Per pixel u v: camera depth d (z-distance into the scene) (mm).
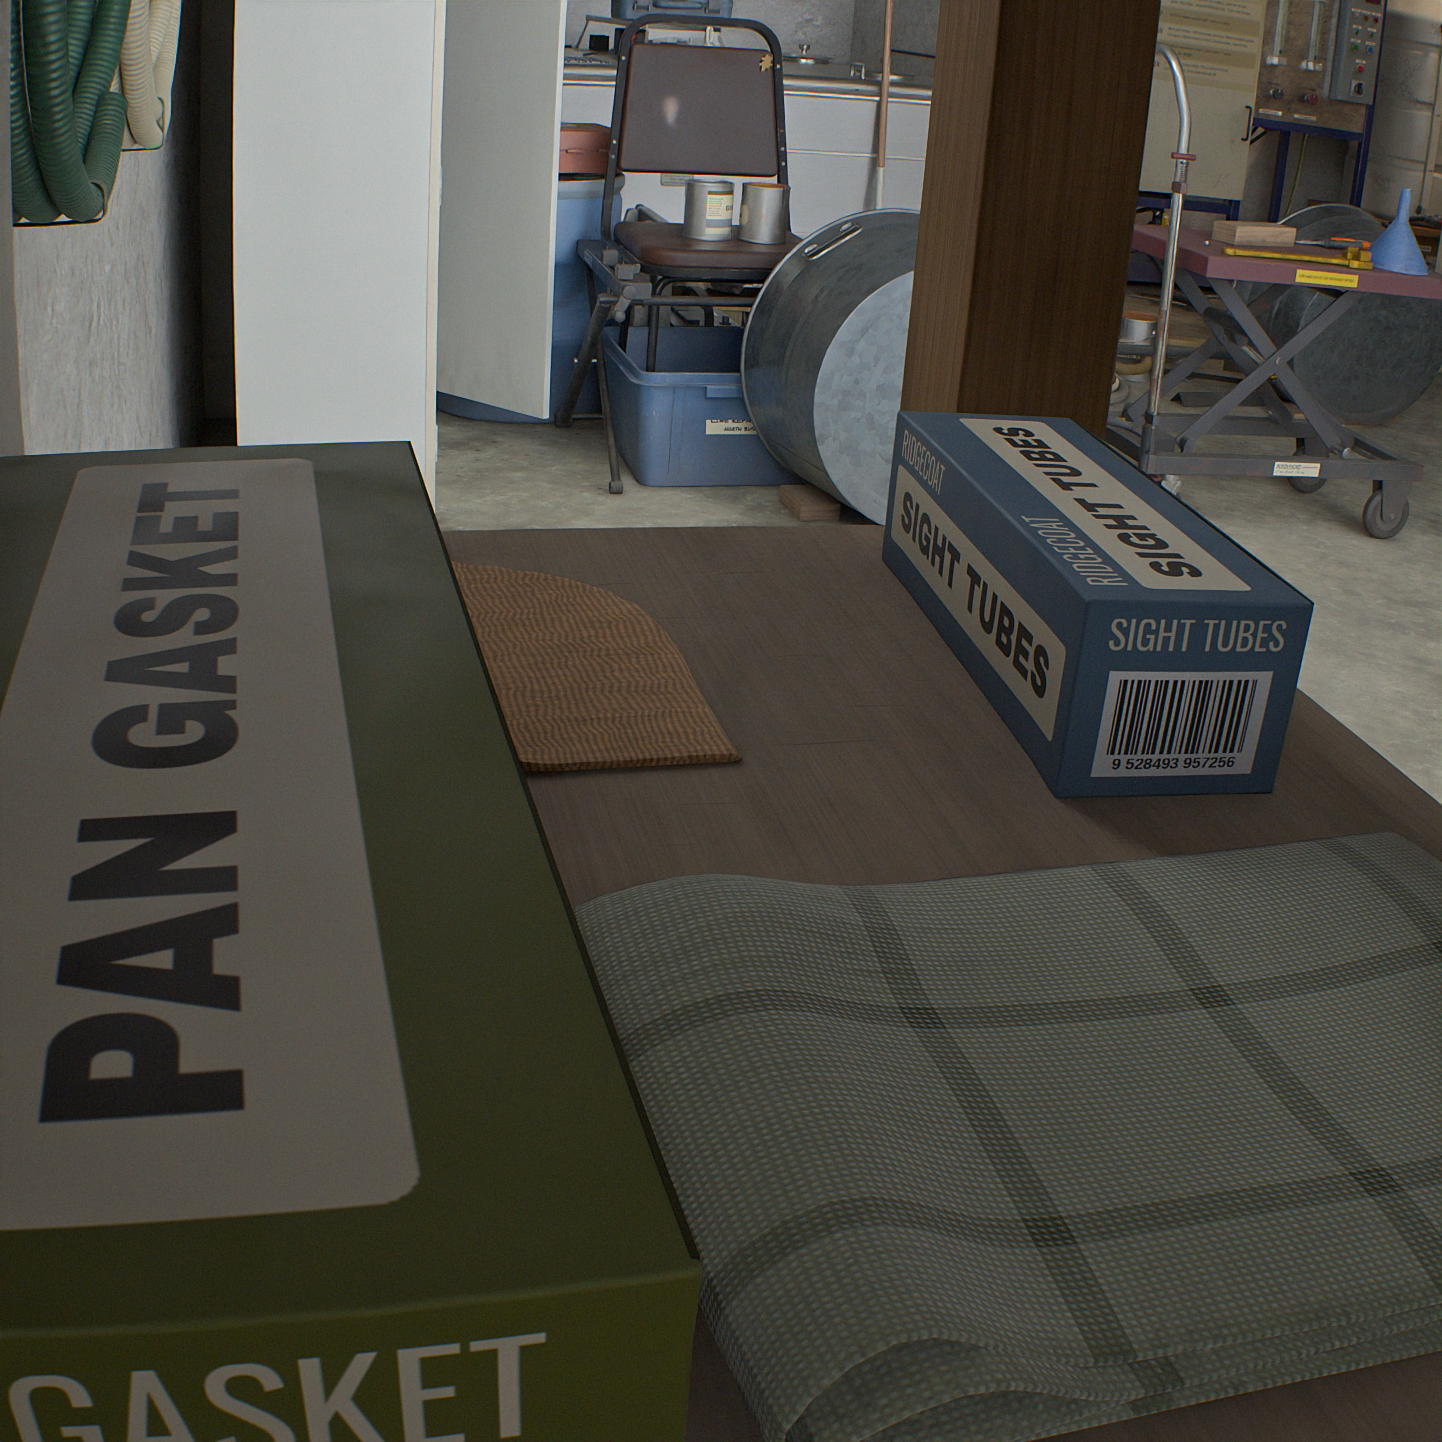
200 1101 172
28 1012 183
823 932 357
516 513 3318
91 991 189
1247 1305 263
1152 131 6321
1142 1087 325
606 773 449
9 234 771
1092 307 650
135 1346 142
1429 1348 262
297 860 221
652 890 369
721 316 4143
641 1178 167
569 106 4755
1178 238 3213
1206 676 442
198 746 250
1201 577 452
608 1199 164
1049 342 652
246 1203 158
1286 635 442
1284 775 477
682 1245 159
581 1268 155
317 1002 191
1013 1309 255
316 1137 169
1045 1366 243
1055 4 591
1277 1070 331
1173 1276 270
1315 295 4413
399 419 2933
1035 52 598
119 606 300
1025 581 475
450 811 237
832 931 359
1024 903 391
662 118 3669
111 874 213
